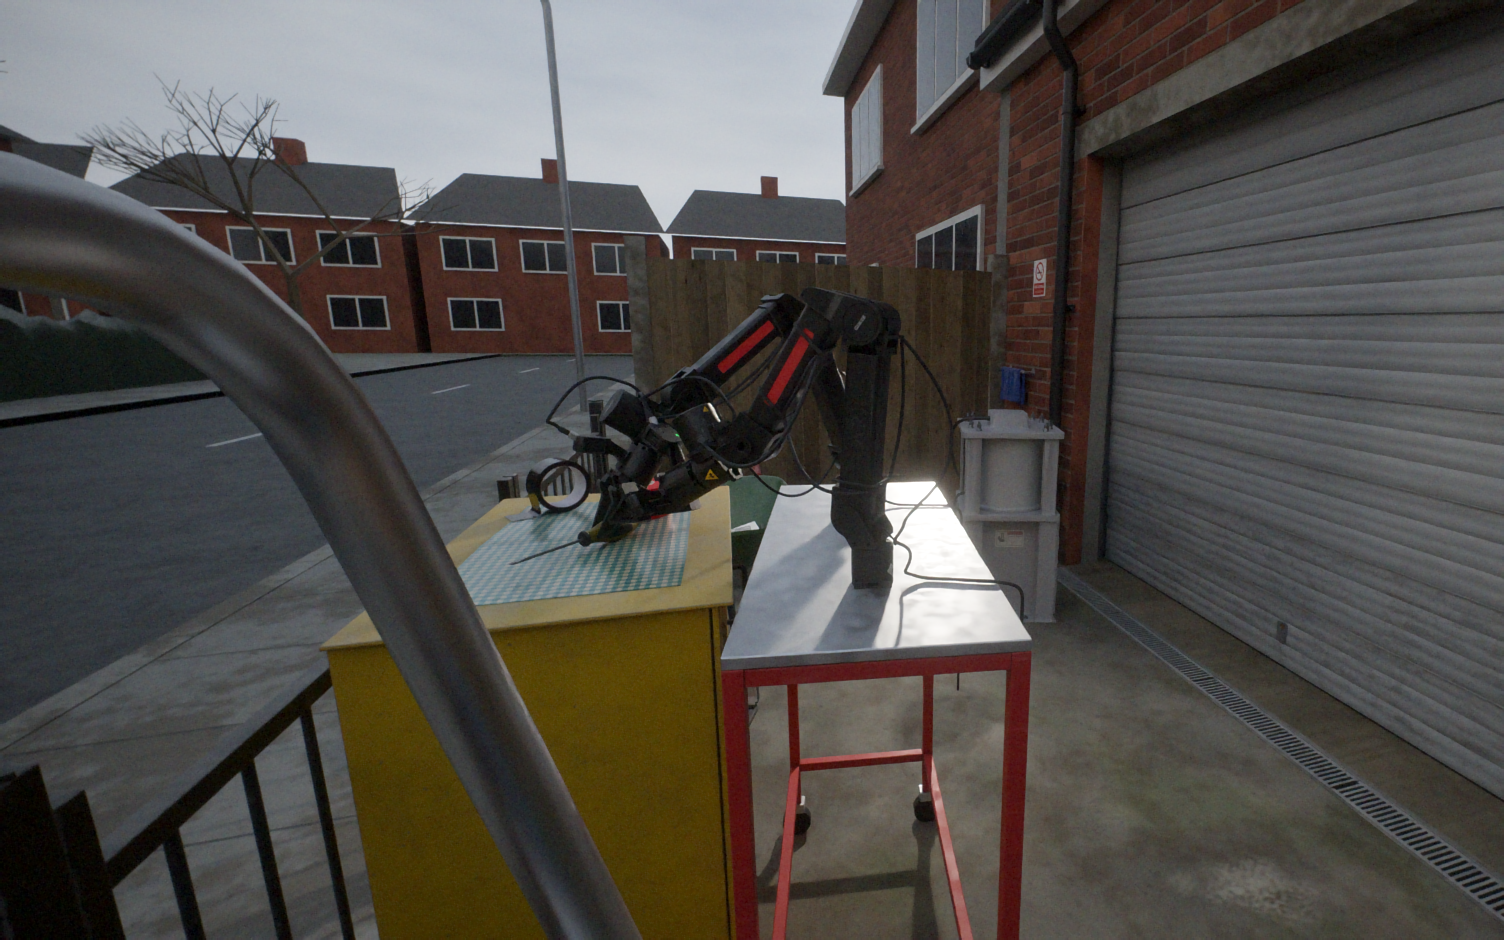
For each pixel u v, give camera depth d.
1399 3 1.708
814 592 0.908
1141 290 3.187
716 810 0.895
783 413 0.893
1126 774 1.911
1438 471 1.909
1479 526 1.820
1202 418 2.851
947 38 5.819
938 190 6.397
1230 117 2.565
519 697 0.219
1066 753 2.002
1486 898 1.508
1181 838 1.673
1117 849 1.635
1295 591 2.440
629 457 1.042
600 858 0.238
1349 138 2.088
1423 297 1.909
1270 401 2.487
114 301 0.134
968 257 5.587
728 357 1.103
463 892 0.812
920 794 1.691
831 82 10.104
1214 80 2.348
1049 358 3.640
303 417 0.173
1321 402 2.274
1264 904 1.482
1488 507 1.790
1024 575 2.918
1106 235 3.289
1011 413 2.869
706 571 0.935
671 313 3.573
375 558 0.186
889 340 0.892
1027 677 0.789
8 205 0.107
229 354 0.157
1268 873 1.567
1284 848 1.645
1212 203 2.693
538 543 1.038
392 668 0.741
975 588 0.929
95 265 0.124
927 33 6.343
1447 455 1.883
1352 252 2.116
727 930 0.935
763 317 1.126
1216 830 1.701
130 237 0.129
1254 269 2.508
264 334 0.160
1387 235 2.003
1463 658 1.888
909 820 1.722
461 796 0.790
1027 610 2.951
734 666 0.730
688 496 0.976
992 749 2.016
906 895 1.495
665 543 1.048
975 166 5.459
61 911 0.495
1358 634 2.203
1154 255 3.065
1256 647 2.649
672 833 0.881
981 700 2.280
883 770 1.914
